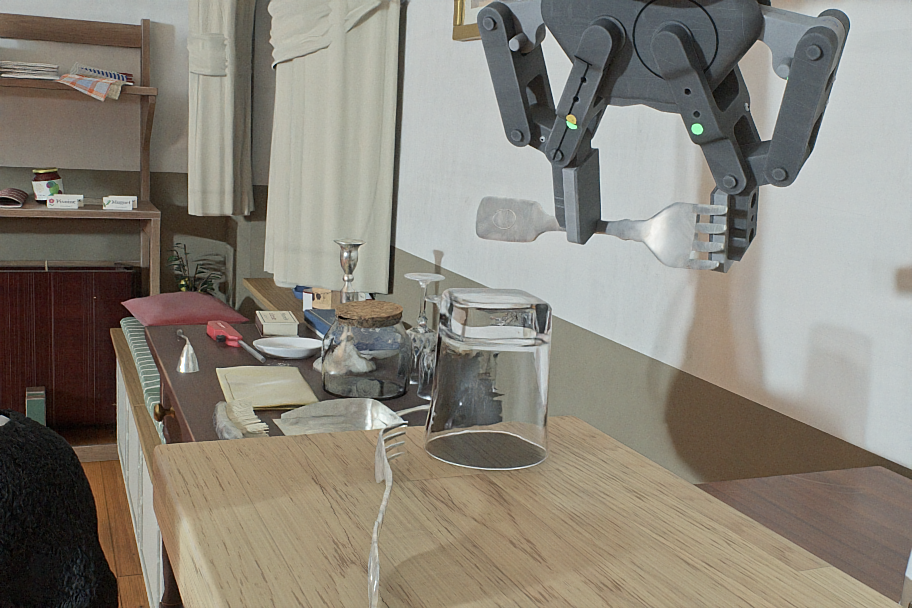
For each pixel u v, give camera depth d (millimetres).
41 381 3446
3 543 1363
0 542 1363
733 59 350
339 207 1944
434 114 1760
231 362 1635
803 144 351
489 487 574
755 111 964
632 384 1174
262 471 578
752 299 972
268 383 1505
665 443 1113
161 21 3604
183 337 1655
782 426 934
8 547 1375
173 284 3798
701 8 344
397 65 1887
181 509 519
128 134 3635
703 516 550
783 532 651
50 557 1435
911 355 793
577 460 630
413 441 648
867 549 632
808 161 898
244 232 3474
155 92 3308
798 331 913
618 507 556
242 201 3240
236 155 3174
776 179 362
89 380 3506
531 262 1415
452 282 1692
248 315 3426
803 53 333
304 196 1967
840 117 861
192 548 477
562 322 1332
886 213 815
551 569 473
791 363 922
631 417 1177
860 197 841
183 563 498
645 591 456
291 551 475
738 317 992
